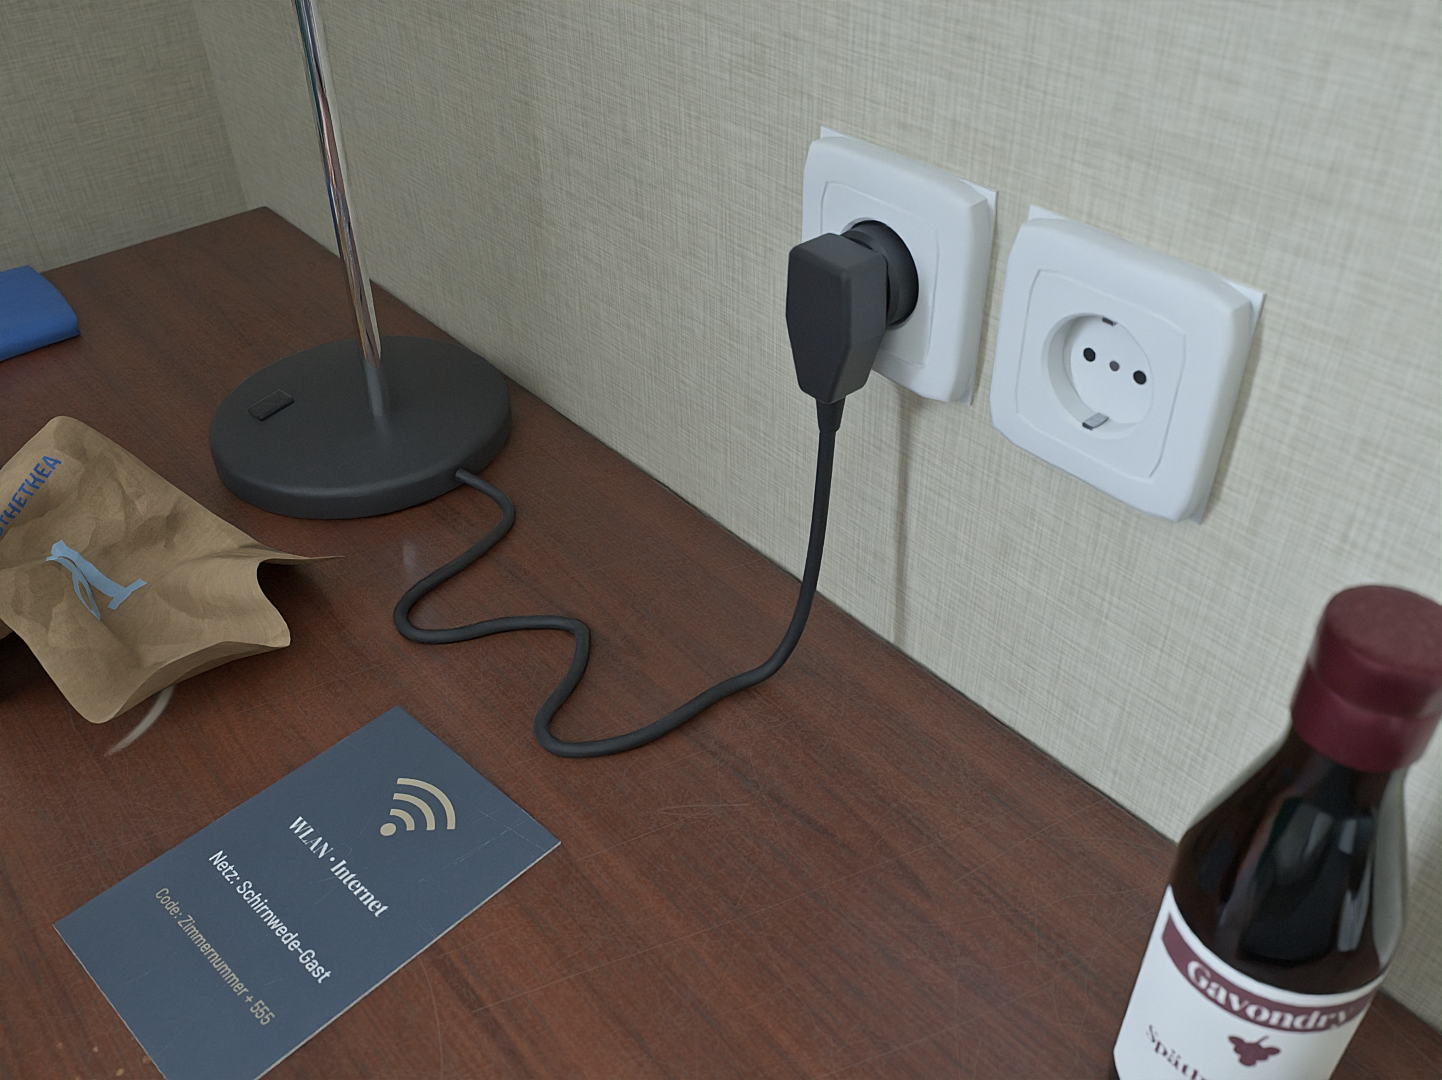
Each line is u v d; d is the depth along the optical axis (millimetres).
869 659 548
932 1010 417
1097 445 405
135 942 443
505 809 486
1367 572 362
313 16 533
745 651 554
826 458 481
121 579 597
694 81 503
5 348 762
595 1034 413
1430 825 381
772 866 464
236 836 479
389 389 684
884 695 531
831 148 443
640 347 620
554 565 604
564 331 674
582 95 568
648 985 426
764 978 428
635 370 633
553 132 599
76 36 859
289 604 585
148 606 582
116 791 499
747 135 492
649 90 528
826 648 554
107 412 721
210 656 529
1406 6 292
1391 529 350
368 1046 411
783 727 518
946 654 532
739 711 525
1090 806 482
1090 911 445
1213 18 329
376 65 714
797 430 548
